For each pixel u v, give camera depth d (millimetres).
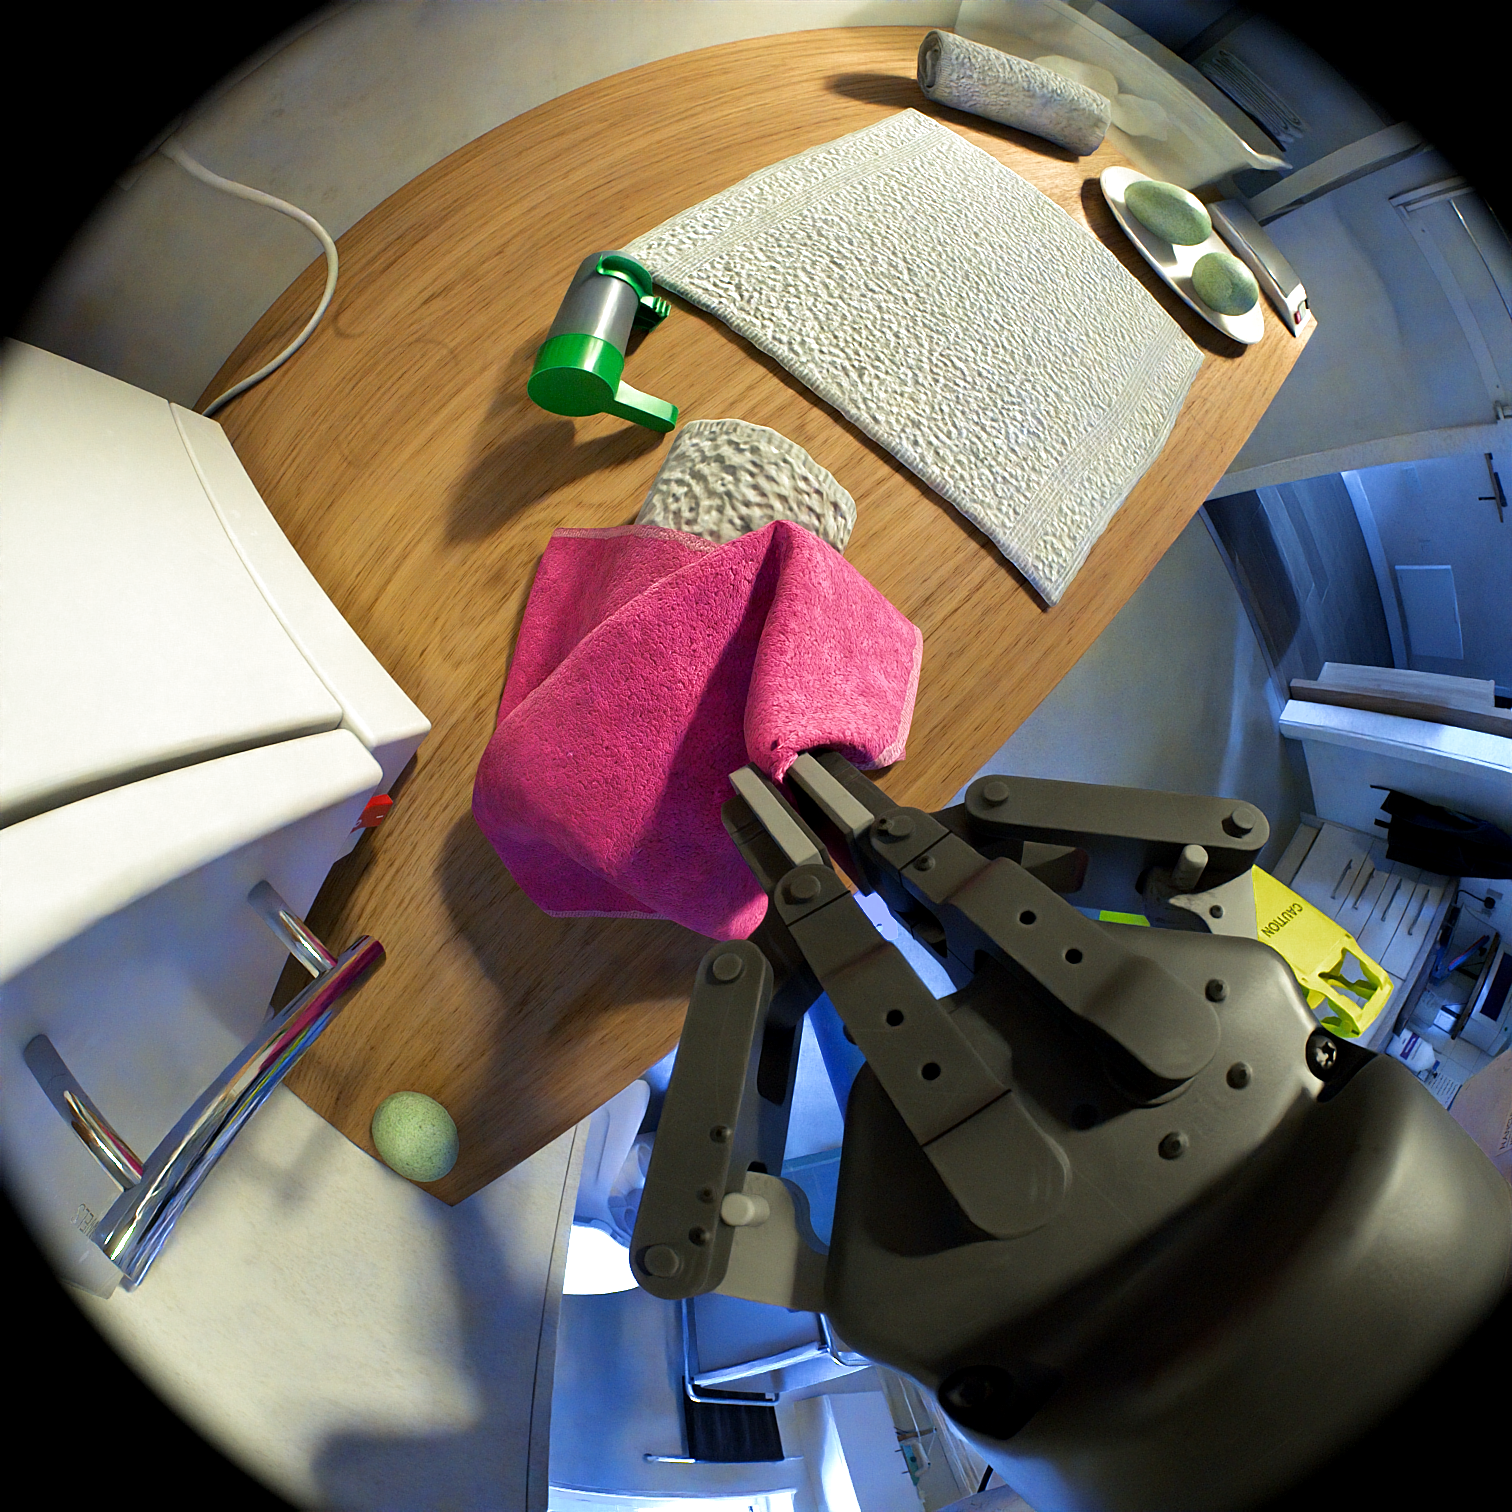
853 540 219
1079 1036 55
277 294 115
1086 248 194
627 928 237
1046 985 57
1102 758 1303
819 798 105
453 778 210
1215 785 1421
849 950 76
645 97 128
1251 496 1251
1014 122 150
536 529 196
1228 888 66
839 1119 1409
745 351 193
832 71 134
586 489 196
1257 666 1374
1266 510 1274
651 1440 558
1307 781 1457
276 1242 116
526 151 130
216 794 70
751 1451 588
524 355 175
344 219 106
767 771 116
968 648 237
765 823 104
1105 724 1285
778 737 114
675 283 175
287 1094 227
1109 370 215
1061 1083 52
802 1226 53
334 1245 156
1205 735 1370
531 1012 237
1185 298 196
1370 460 517
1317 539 1356
